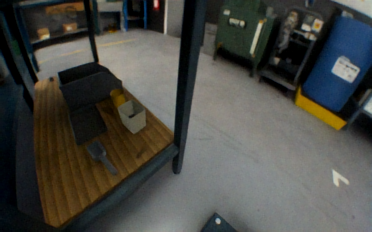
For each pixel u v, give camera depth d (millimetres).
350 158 887
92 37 915
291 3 1496
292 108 1389
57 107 576
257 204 606
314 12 1292
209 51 2355
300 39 1617
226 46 1930
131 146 492
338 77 1068
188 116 462
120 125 561
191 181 671
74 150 430
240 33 1711
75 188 337
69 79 625
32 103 779
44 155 382
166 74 1560
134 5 3233
